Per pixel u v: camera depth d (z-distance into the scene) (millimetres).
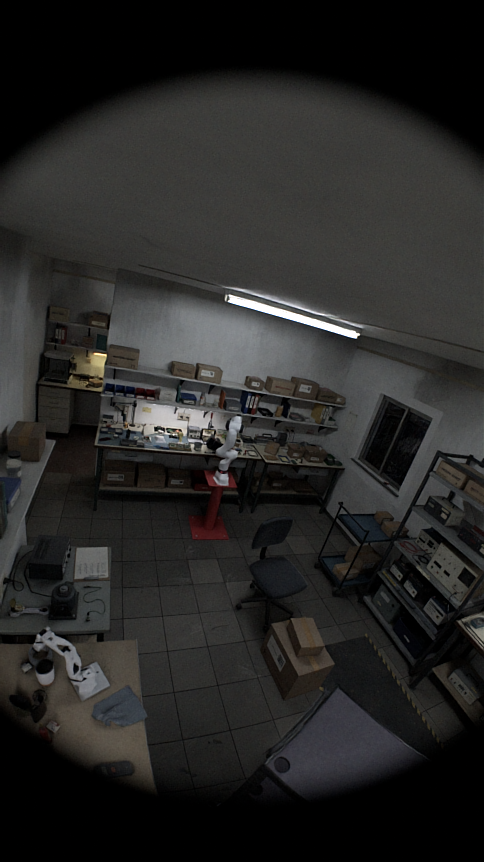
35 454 1578
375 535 3396
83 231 954
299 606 3224
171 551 3490
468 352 1594
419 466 3584
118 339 3686
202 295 3779
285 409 4656
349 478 4641
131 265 2364
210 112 189
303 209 346
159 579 3098
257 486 4800
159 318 3735
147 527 3740
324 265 626
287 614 3094
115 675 1449
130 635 2482
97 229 859
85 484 4166
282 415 4720
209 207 430
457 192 203
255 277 1174
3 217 874
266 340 4270
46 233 1199
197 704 2120
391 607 3100
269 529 2947
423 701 2459
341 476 4805
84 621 1702
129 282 3469
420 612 2748
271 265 807
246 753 1877
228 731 1993
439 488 3318
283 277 971
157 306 3672
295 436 5092
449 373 3330
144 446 3630
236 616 2932
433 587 3148
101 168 344
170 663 2358
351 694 2434
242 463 4106
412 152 175
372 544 4101
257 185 310
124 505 3995
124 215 601
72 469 4392
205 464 4778
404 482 3753
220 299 3864
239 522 4287
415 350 3775
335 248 475
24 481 1427
